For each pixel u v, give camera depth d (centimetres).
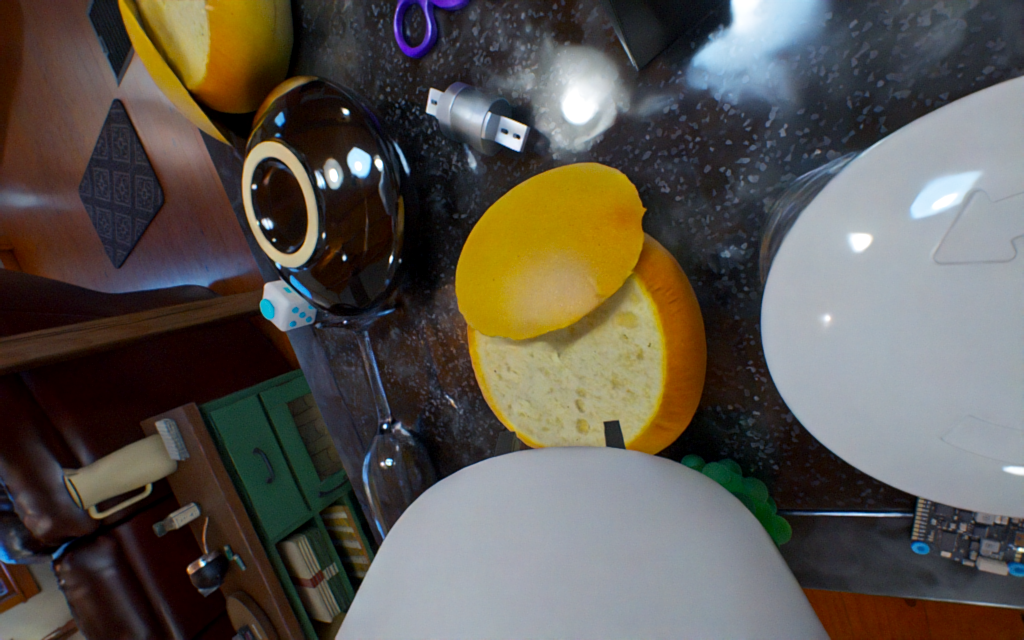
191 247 235.9
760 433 21.1
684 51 18.1
